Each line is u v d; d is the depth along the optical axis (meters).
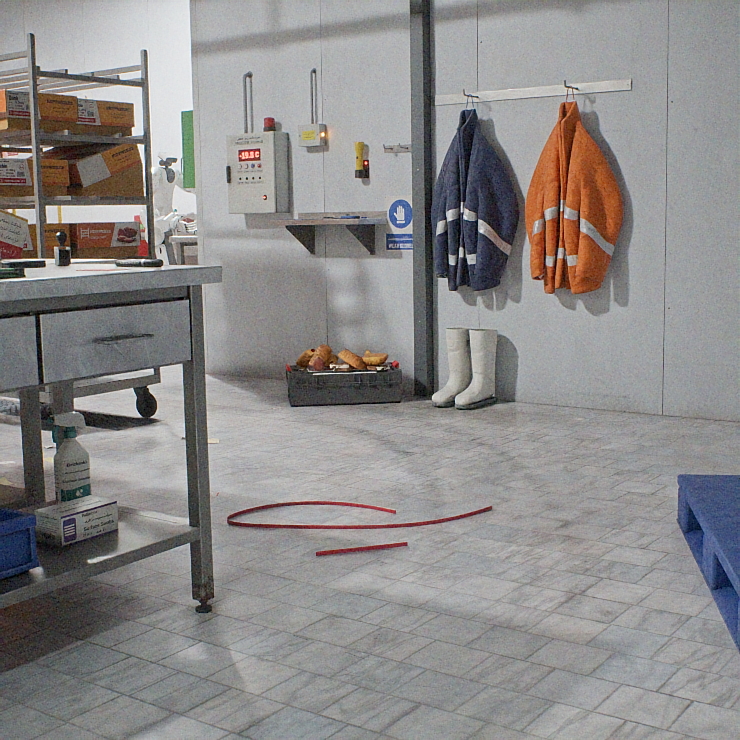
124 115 5.330
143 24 11.127
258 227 6.511
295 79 6.219
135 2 11.156
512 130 5.475
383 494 3.817
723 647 2.413
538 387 5.567
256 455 4.482
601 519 3.453
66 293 2.225
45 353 2.229
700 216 4.980
